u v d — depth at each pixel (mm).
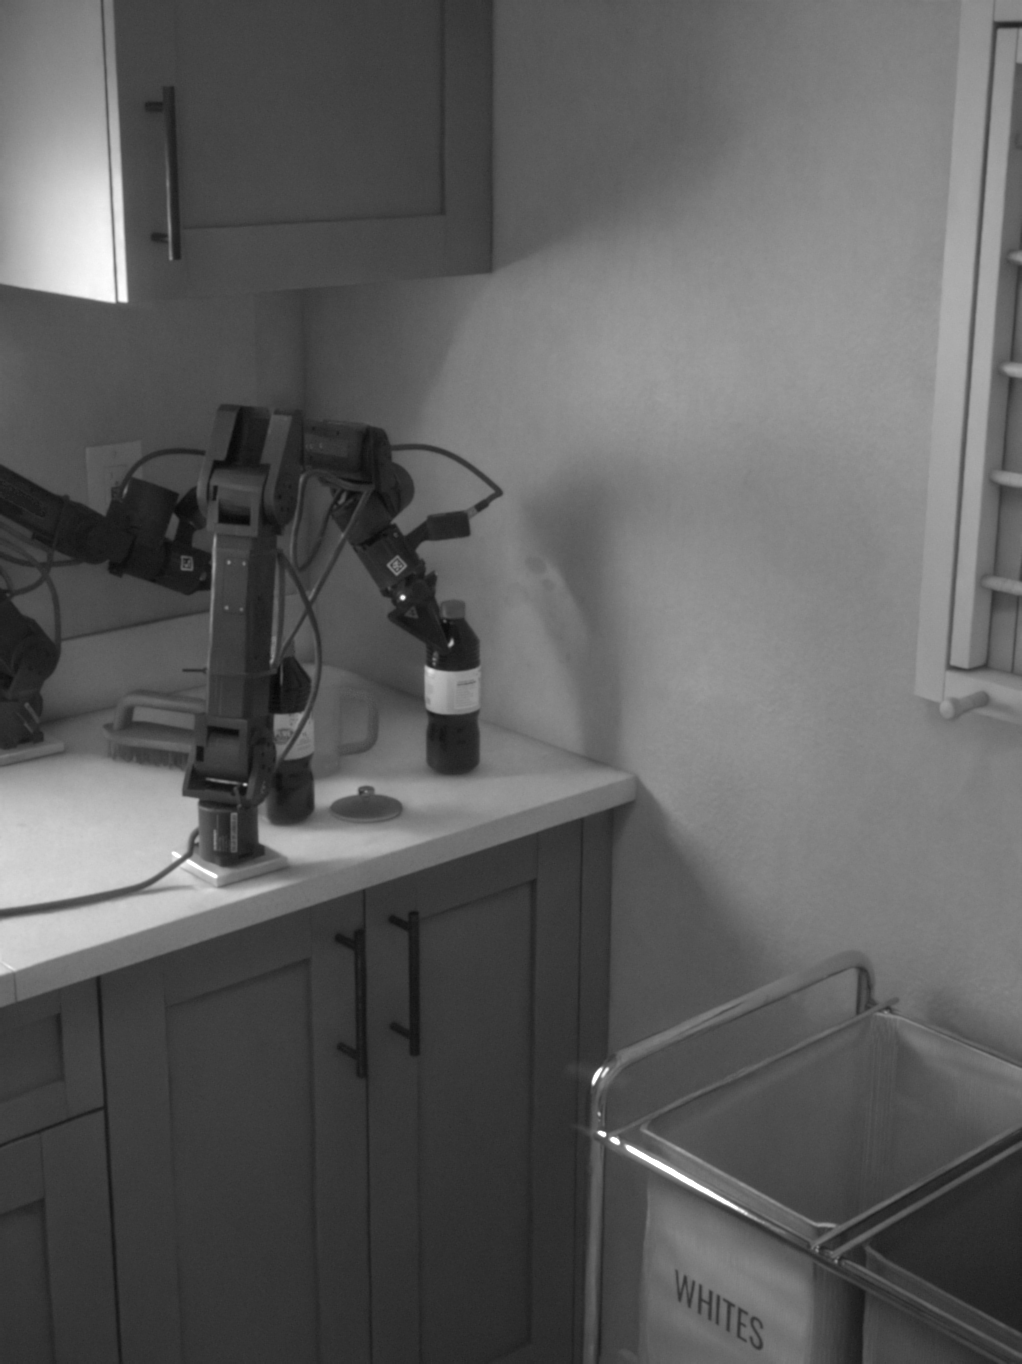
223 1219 2113
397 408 2536
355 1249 2245
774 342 2054
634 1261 2509
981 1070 1943
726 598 2173
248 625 1998
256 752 2018
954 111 1789
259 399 2628
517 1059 2369
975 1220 1745
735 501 2136
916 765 2021
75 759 2370
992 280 1795
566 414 2306
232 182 2093
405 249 2256
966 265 1810
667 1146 1775
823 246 1983
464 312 2405
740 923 2253
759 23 1990
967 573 1877
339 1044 2155
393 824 2175
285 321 2628
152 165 2016
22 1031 1890
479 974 2293
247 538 1989
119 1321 2041
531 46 2234
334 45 2140
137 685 2580
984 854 1979
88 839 2126
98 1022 1937
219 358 2572
